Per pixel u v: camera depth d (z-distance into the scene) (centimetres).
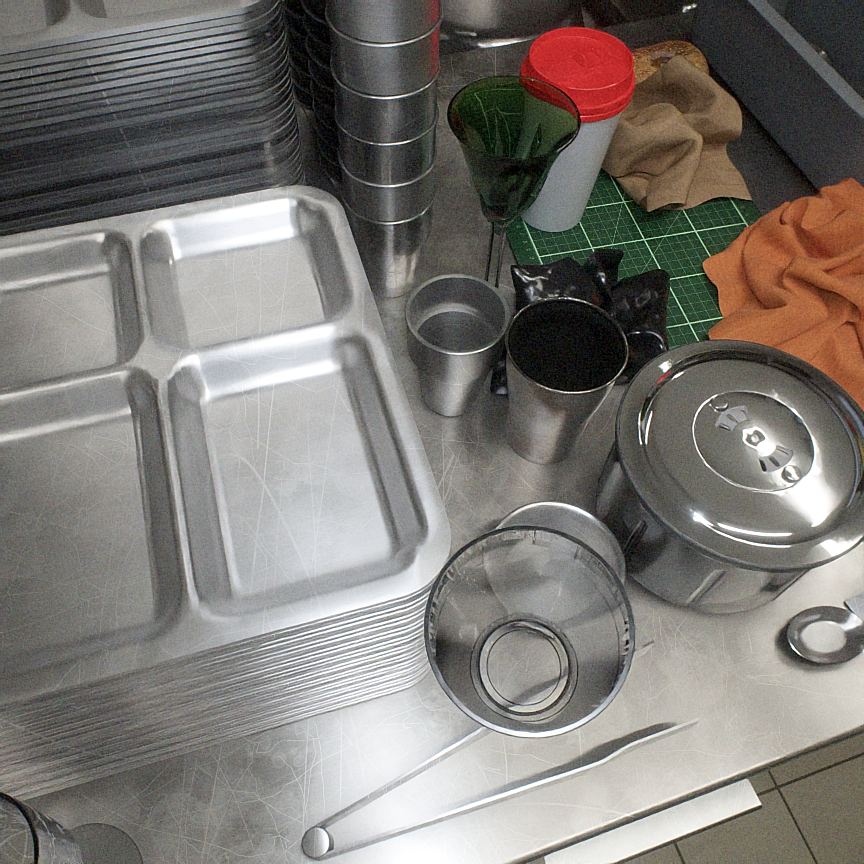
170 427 38.4
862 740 132.8
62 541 37.1
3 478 38.8
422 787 46.7
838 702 49.8
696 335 65.0
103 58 44.6
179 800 46.0
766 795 128.0
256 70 48.4
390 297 66.8
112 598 35.7
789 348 63.2
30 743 36.3
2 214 50.5
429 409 61.0
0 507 38.0
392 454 38.4
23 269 45.0
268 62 48.4
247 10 45.2
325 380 42.3
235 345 41.1
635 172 74.9
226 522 37.8
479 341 58.8
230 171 53.6
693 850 123.5
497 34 113.3
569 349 56.0
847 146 69.6
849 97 66.8
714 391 49.3
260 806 46.0
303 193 47.2
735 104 73.1
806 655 50.5
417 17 45.5
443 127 79.1
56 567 36.4
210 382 41.4
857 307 63.1
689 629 52.1
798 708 49.6
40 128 46.7
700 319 65.9
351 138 52.8
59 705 33.3
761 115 79.3
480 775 47.1
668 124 69.9
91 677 32.0
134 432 40.4
